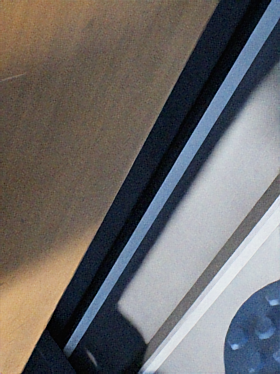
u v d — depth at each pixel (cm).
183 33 23.8
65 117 23.5
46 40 19.7
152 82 25.2
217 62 41.2
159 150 47.4
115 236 54.0
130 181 50.6
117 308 56.5
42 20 18.9
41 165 25.1
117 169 29.1
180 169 45.1
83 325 59.6
